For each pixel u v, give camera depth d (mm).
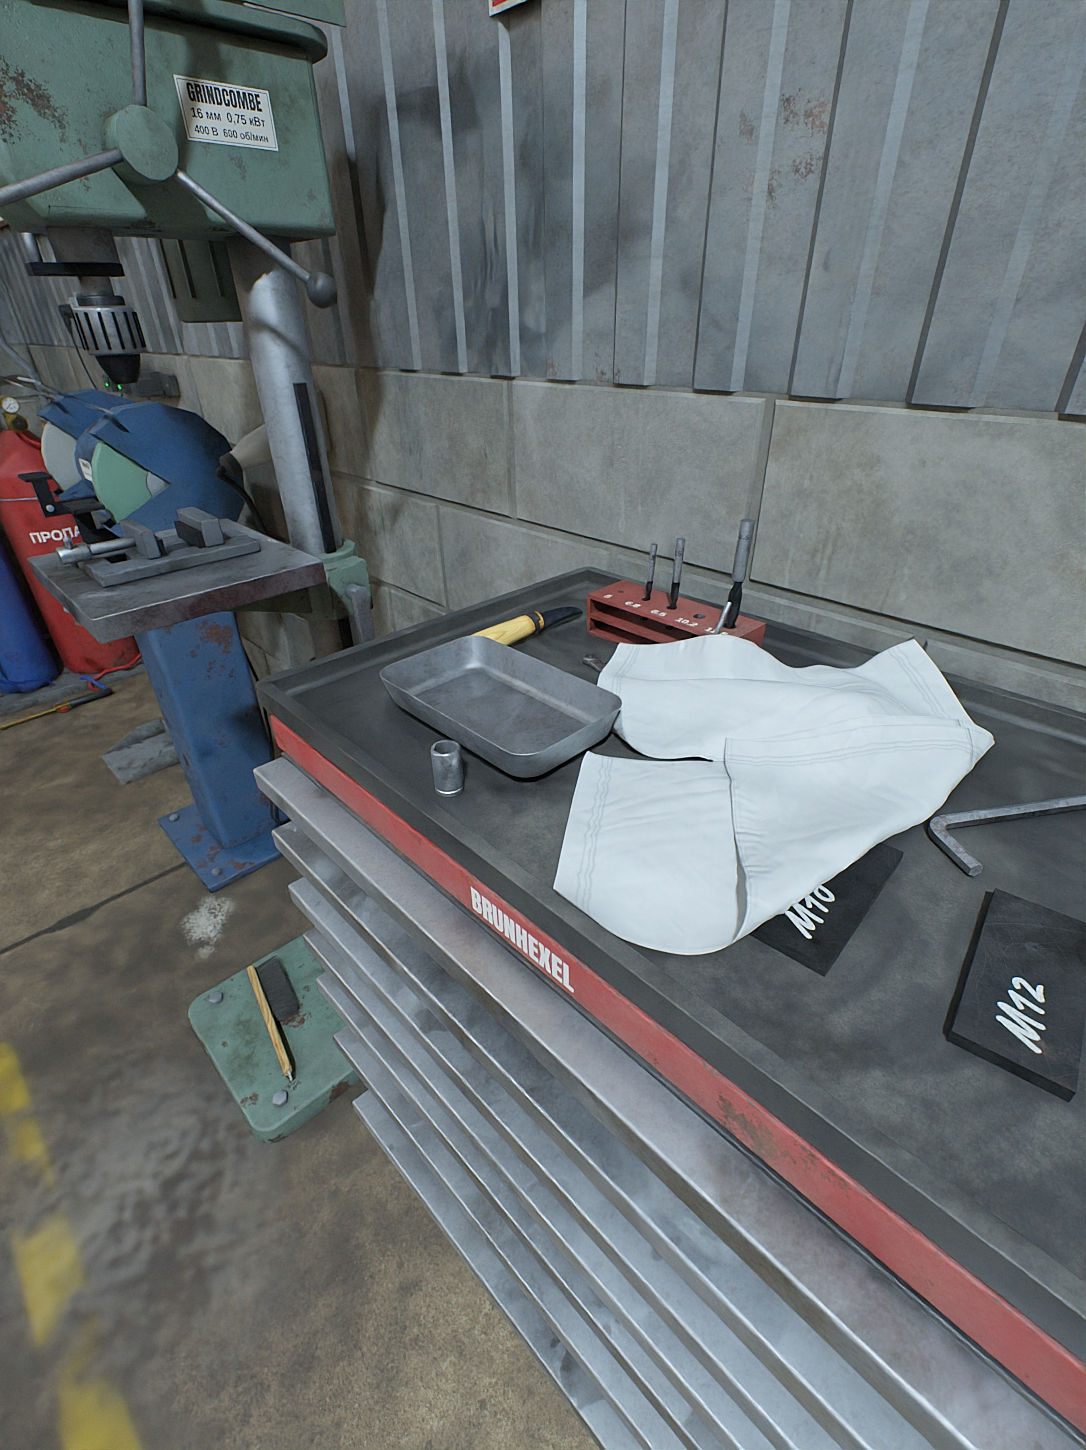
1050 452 540
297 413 924
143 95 639
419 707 563
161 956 1597
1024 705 573
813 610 738
